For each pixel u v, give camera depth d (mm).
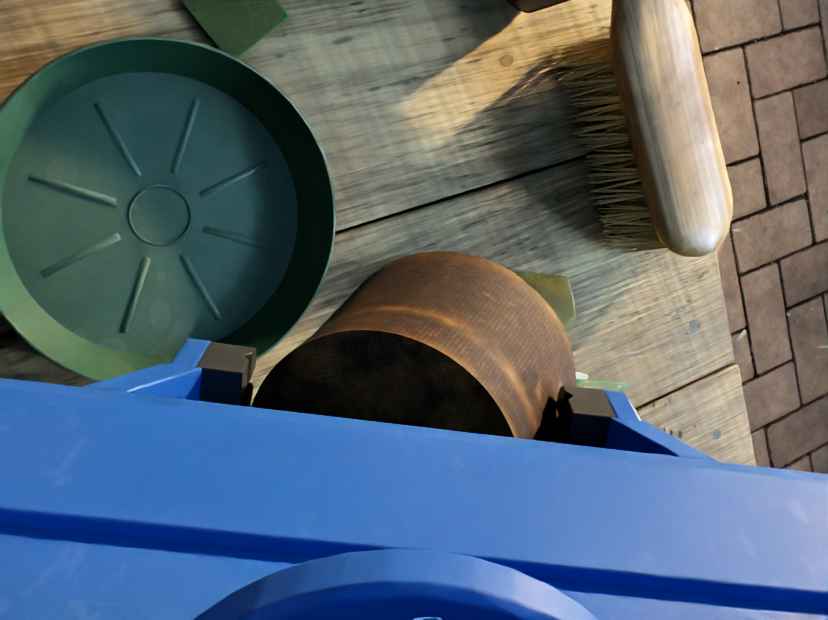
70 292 416
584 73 546
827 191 1824
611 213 593
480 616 91
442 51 526
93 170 415
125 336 429
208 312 446
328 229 453
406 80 517
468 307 199
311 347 183
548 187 568
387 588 90
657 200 536
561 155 571
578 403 195
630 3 507
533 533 128
